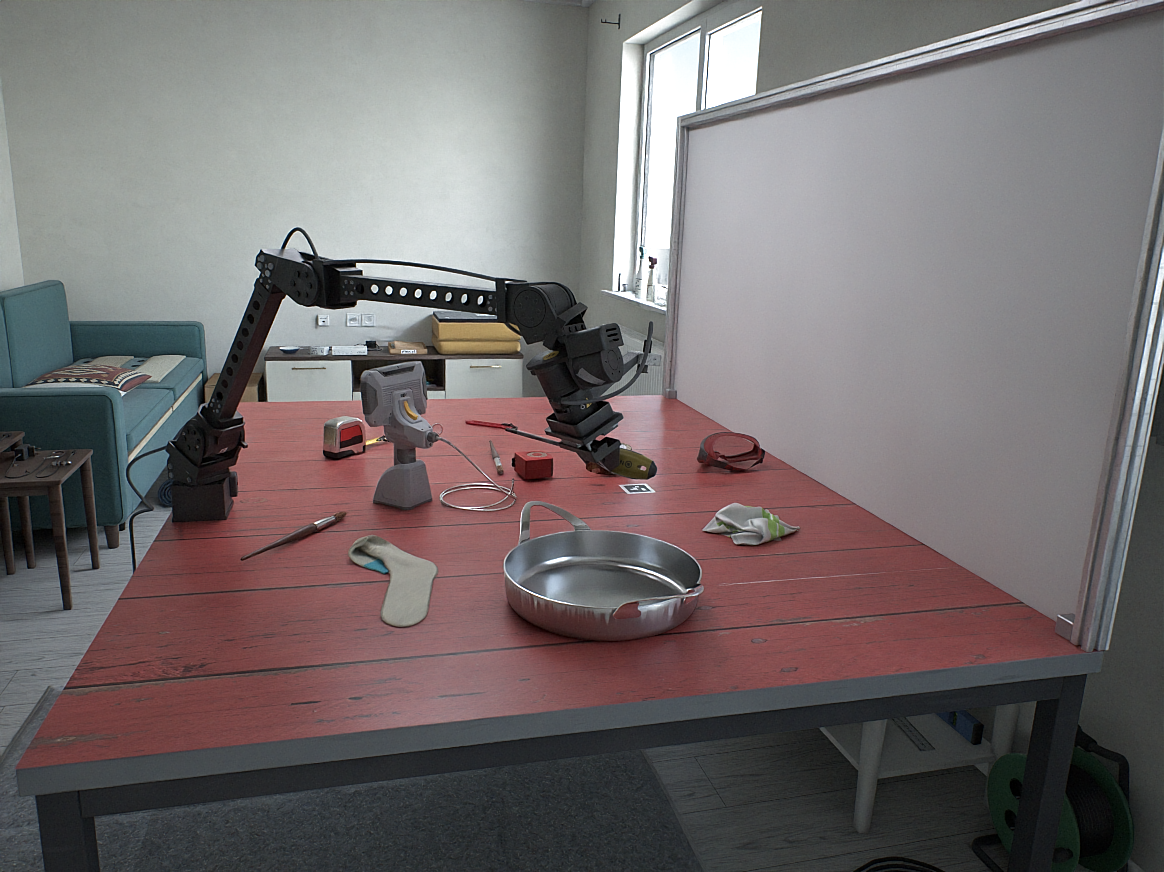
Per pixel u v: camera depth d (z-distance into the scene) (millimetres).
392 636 1137
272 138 5052
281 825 1851
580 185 5571
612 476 1877
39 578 3024
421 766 967
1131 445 1095
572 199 5578
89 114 4791
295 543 1441
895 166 1591
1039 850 1240
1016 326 1309
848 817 1944
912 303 1552
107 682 1005
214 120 4954
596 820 1900
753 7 3420
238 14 4861
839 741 1988
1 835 1794
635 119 4815
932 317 1499
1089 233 1174
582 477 1862
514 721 971
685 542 1506
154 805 901
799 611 1253
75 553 3249
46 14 4634
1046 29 1199
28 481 2671
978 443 1396
